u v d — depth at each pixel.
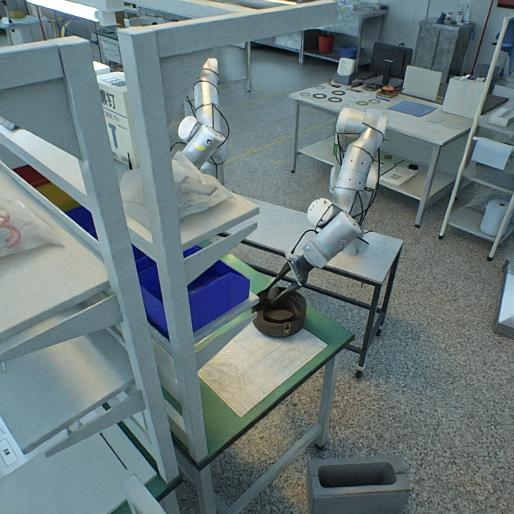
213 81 2.015
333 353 1.638
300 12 0.816
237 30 0.737
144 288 1.048
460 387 2.471
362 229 2.187
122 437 1.318
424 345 2.711
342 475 1.970
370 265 2.178
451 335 2.780
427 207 3.693
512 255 3.453
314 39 7.896
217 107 1.991
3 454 1.270
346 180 1.638
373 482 2.027
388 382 2.491
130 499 0.832
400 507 1.908
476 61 6.422
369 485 2.035
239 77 7.161
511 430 2.266
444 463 2.123
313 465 1.908
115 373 1.001
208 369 1.564
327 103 3.888
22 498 1.176
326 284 3.150
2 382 0.977
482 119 3.110
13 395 0.951
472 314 2.930
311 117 5.776
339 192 1.644
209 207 1.032
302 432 2.240
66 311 1.155
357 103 3.892
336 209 1.568
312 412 2.332
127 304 0.826
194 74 0.731
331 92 4.134
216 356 1.611
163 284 0.904
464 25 6.064
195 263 0.935
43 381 0.981
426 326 2.838
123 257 0.771
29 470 1.235
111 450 1.286
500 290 3.124
